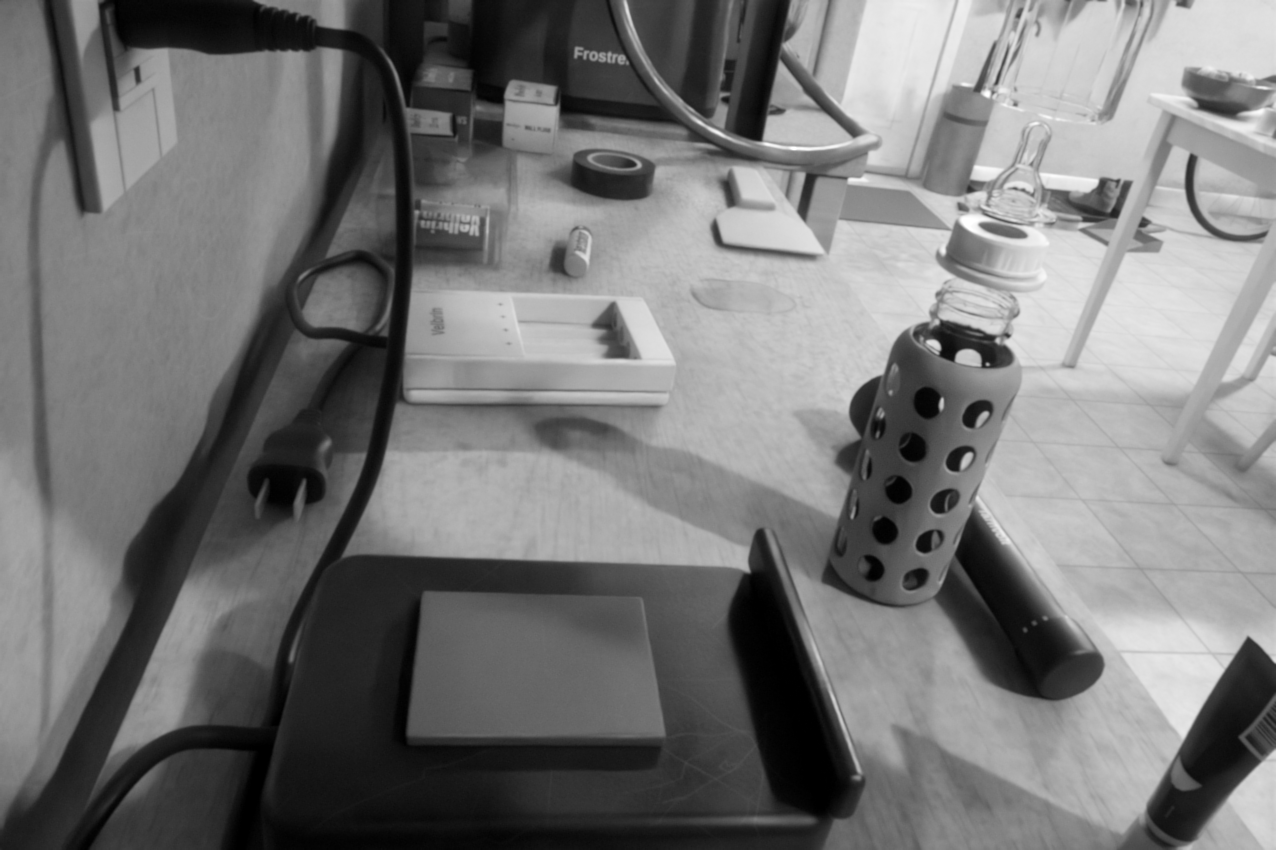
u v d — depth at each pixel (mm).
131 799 238
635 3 839
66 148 249
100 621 293
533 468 385
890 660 318
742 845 213
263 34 270
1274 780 1454
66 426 260
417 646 236
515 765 215
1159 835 250
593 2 834
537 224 624
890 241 3415
